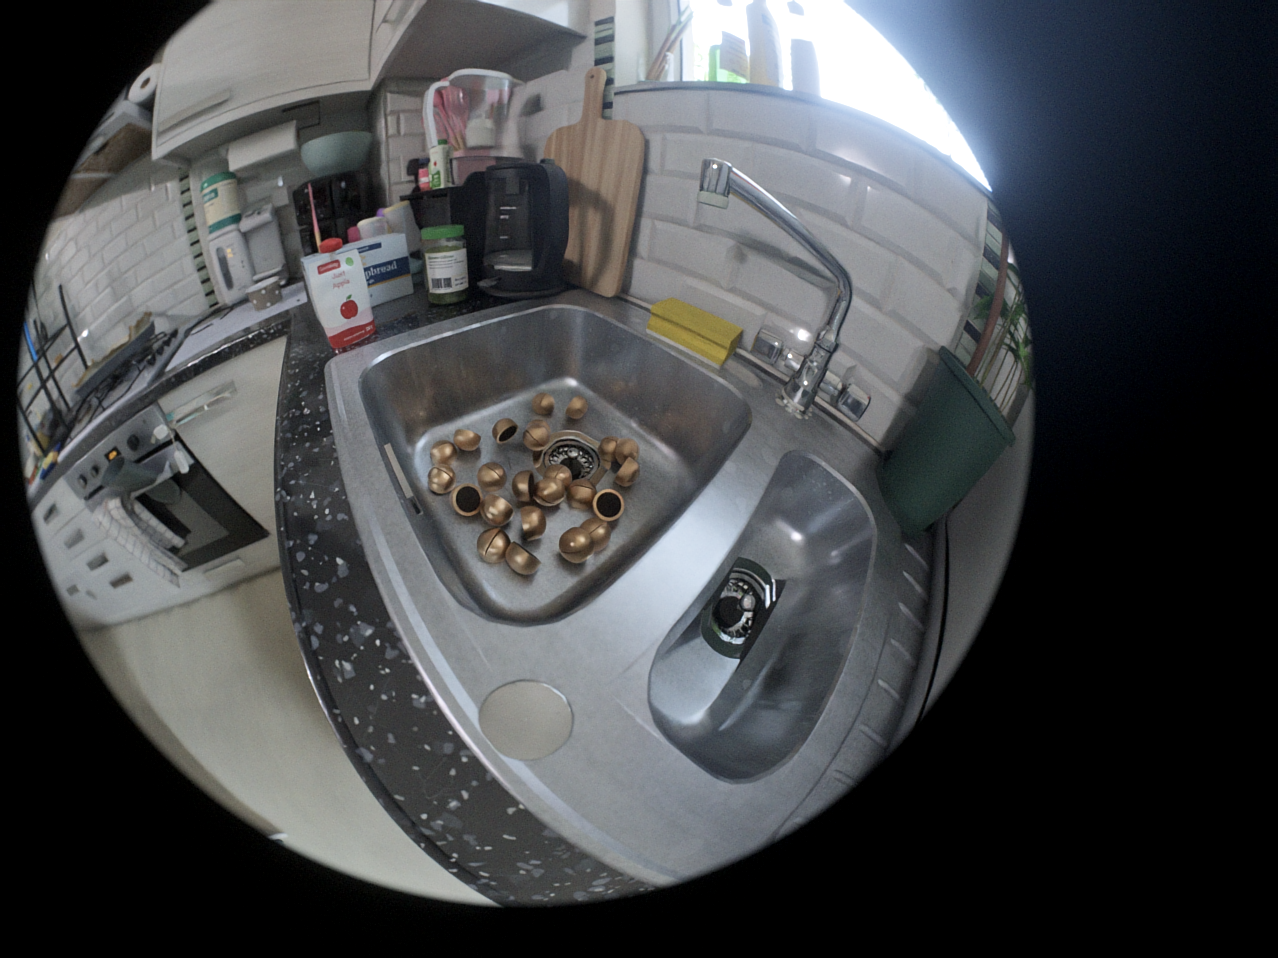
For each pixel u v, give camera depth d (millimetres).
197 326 544
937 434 91
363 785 264
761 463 214
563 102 411
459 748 75
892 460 160
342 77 370
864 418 231
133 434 280
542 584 281
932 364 122
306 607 122
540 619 244
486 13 222
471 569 289
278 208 662
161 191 292
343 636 115
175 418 367
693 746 94
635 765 63
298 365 334
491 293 494
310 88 342
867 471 187
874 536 131
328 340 388
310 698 475
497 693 100
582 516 350
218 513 530
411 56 352
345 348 366
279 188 623
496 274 472
